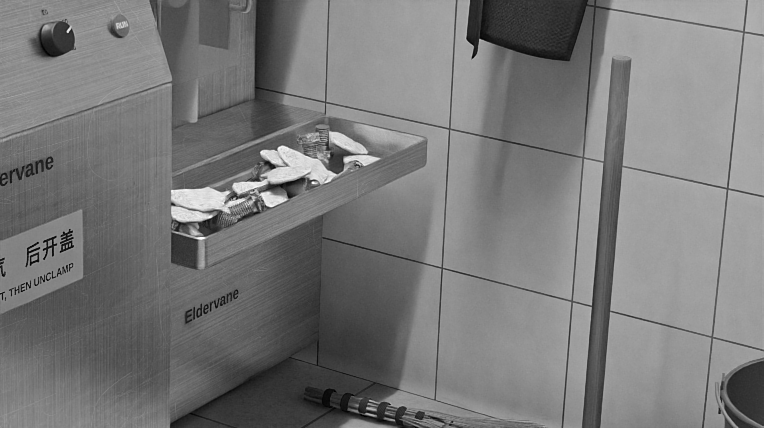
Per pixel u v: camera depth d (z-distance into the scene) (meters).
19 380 1.941
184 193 2.282
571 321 2.599
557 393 2.641
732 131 2.403
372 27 2.647
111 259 2.028
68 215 1.952
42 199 1.913
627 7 2.435
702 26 2.388
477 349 2.693
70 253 1.967
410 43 2.621
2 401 1.925
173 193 2.276
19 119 1.865
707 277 2.474
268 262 2.625
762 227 2.415
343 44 2.680
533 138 2.557
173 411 2.506
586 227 2.549
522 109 2.554
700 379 2.517
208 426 2.647
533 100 2.542
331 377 2.816
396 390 2.782
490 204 2.619
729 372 2.261
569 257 2.575
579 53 2.488
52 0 1.926
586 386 2.266
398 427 2.668
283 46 2.735
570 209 2.555
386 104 2.667
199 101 2.619
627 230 2.518
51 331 1.968
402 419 2.649
